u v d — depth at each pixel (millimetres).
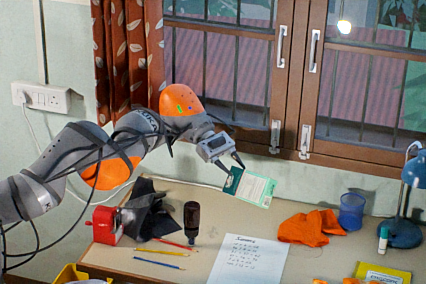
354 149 2700
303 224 2703
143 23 2643
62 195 2339
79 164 2366
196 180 2955
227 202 2843
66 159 2343
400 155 2661
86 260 2546
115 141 2491
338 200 2820
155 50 2640
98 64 2712
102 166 2352
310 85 2637
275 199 2867
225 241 2648
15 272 3449
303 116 2697
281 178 2845
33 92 2927
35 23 2829
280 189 2868
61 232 3267
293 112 2701
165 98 2659
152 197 2739
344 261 2576
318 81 2622
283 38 2588
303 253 2606
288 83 2677
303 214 2740
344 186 2787
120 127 2486
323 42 2555
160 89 2732
